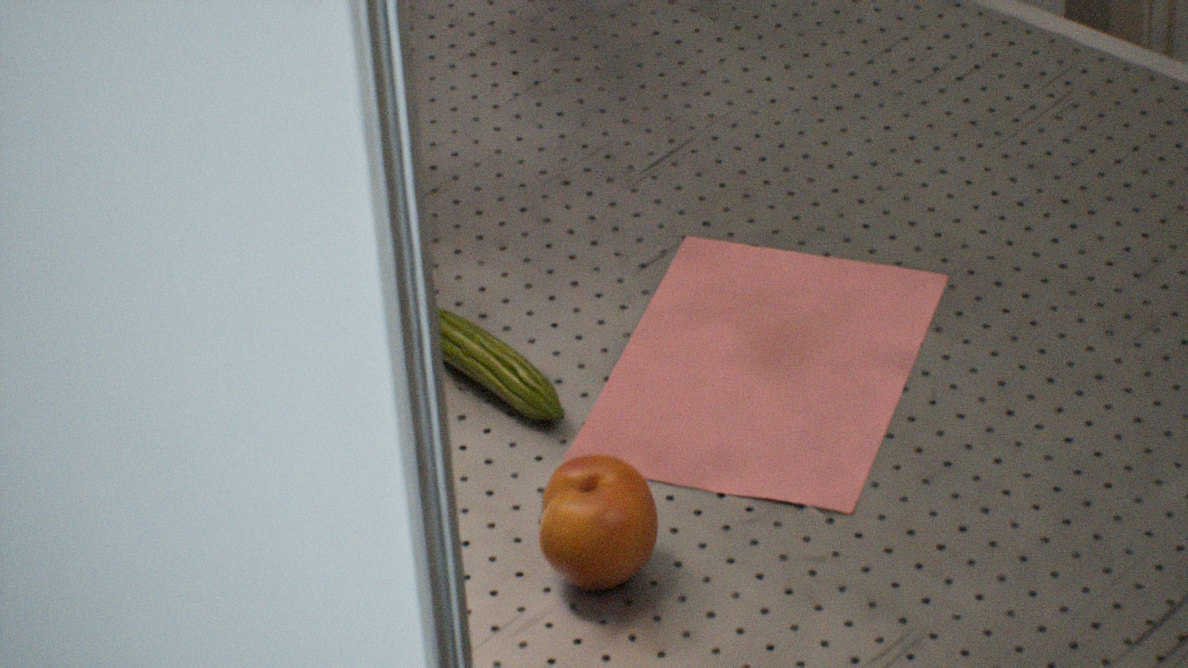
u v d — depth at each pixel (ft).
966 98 7.924
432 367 3.322
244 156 3.255
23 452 4.027
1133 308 7.101
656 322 7.144
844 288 7.223
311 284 3.289
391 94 3.108
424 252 3.231
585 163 7.747
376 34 3.031
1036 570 6.333
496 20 8.388
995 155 7.686
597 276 7.319
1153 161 7.628
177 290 3.506
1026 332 7.042
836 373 6.942
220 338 3.491
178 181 3.381
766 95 7.984
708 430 6.787
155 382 3.659
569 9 8.420
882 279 7.247
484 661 6.182
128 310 3.616
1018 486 6.569
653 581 6.372
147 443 3.755
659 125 7.884
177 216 3.421
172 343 3.579
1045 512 6.490
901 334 7.056
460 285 7.316
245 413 3.538
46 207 3.635
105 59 3.362
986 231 7.402
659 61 8.158
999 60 8.079
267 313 3.386
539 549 6.472
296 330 3.360
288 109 3.147
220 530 3.732
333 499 3.491
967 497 6.546
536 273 7.342
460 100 8.038
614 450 6.743
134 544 3.925
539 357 7.053
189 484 3.729
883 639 6.179
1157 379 6.865
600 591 6.347
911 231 7.416
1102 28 12.366
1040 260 7.285
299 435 3.473
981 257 7.307
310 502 3.534
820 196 7.565
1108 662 6.097
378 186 3.128
